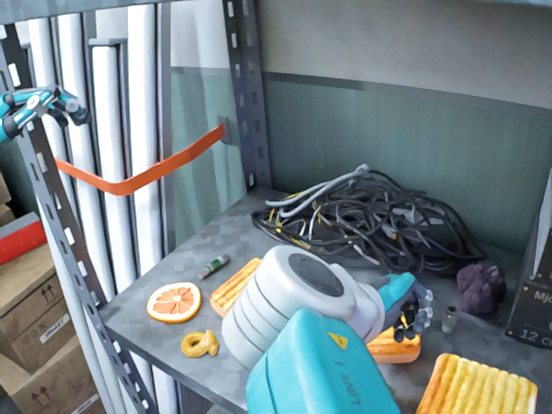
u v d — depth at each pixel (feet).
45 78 2.388
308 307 0.693
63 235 1.503
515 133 1.694
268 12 2.072
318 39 2.002
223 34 2.289
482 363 1.428
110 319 1.776
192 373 1.517
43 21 2.252
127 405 3.427
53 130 2.525
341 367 0.581
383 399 0.564
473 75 1.684
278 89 2.271
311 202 2.046
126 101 2.346
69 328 4.162
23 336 3.652
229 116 2.560
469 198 1.963
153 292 1.910
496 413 1.180
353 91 2.037
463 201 1.989
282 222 2.217
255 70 2.262
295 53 2.110
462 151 1.874
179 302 1.822
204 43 2.392
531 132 1.651
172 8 2.389
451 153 1.909
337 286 0.770
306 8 1.951
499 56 1.585
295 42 2.078
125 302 1.863
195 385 1.509
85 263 1.728
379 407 0.542
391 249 1.873
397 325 1.165
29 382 3.729
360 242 1.886
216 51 2.375
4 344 3.676
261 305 0.726
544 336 1.397
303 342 0.596
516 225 1.885
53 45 2.362
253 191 2.613
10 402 4.744
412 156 2.031
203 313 1.778
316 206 2.085
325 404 0.500
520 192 1.802
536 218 1.645
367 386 0.573
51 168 1.498
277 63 2.197
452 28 1.636
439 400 1.252
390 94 1.939
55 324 3.986
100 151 2.465
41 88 0.926
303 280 0.725
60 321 4.041
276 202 2.201
